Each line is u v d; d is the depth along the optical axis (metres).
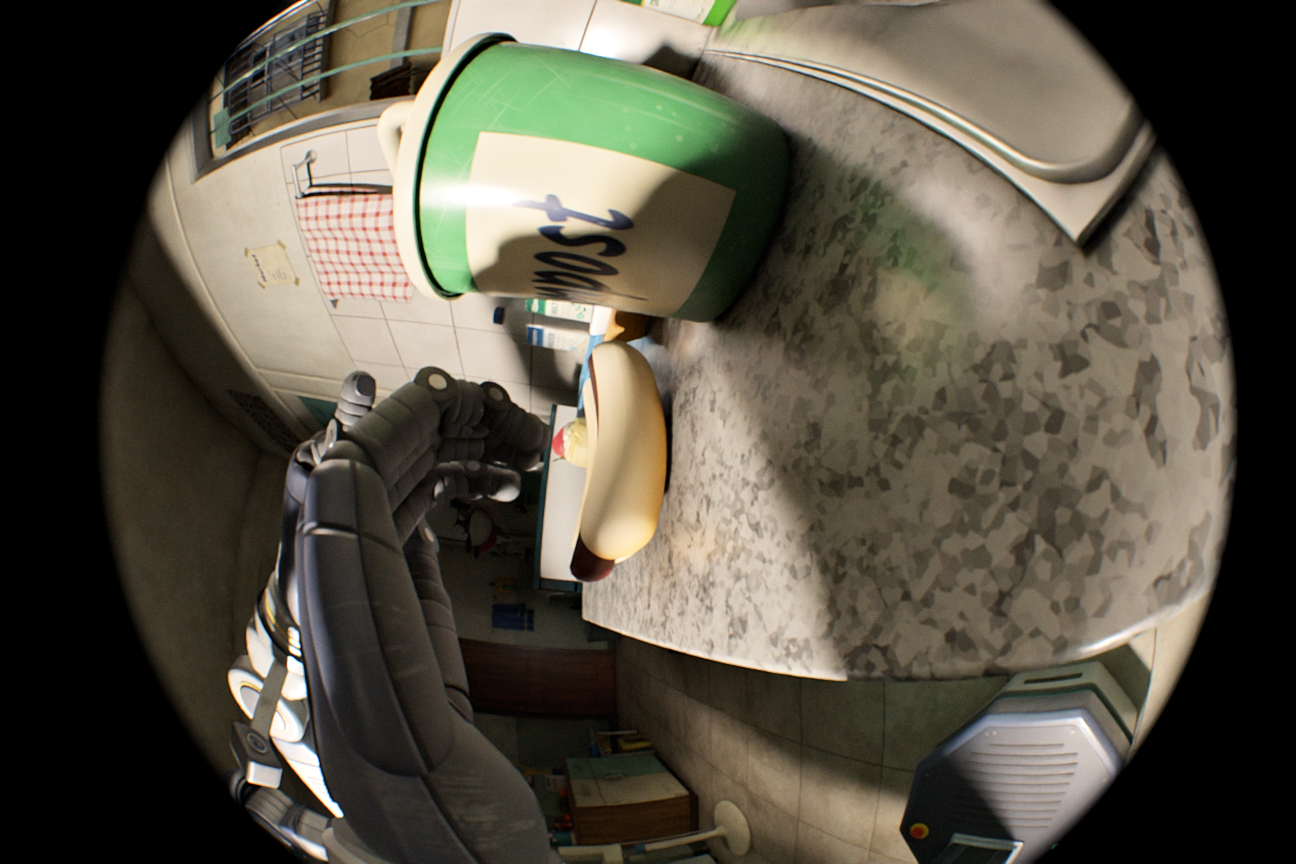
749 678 1.300
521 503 1.966
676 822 1.191
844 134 0.074
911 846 0.188
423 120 0.060
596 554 0.156
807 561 0.080
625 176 0.091
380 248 0.424
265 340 0.599
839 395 0.079
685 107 0.087
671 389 0.209
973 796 0.173
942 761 0.286
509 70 0.065
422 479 0.121
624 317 0.276
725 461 0.131
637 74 0.081
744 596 0.103
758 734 1.112
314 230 0.338
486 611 3.427
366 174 0.346
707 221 0.106
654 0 0.177
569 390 0.973
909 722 0.557
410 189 0.072
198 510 0.625
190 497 0.562
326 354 0.727
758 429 0.112
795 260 0.101
